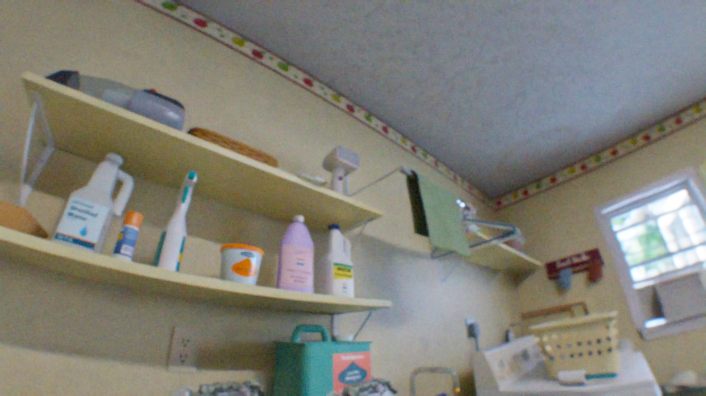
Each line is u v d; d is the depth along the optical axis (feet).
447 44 4.040
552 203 7.143
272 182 2.309
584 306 5.524
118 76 2.334
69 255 1.083
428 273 4.488
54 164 1.705
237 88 3.371
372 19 3.720
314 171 3.689
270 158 2.422
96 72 2.180
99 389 1.376
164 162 2.005
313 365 1.860
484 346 4.819
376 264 3.740
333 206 2.725
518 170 7.314
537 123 5.563
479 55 4.175
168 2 3.122
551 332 3.143
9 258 1.289
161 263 1.579
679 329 3.677
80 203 1.380
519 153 6.594
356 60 4.374
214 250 2.396
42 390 1.135
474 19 3.613
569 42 3.717
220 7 3.440
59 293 1.452
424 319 3.936
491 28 3.713
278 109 3.720
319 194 2.505
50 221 1.567
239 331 2.231
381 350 3.161
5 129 1.482
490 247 4.815
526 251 7.395
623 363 2.705
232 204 2.667
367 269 3.587
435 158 6.736
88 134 1.647
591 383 2.338
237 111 3.225
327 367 1.922
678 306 3.757
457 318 4.549
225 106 3.131
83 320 1.496
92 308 1.568
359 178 4.282
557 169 7.236
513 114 5.366
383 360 3.113
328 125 4.324
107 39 2.361
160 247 1.635
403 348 3.410
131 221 1.471
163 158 1.958
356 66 4.482
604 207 5.872
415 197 3.180
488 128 5.799
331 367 1.943
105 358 1.491
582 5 3.116
